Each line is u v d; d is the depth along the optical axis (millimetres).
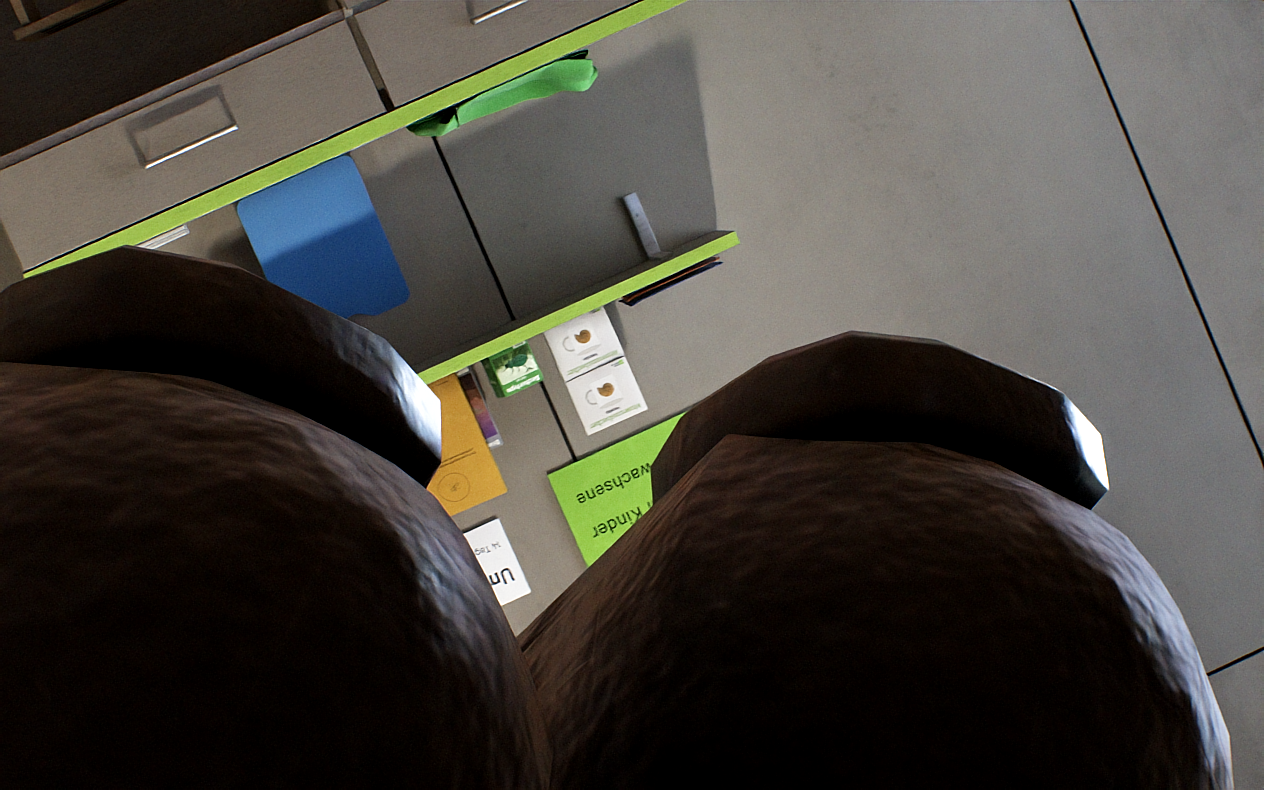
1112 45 6330
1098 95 6332
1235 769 6431
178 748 53
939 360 72
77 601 53
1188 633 70
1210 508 6399
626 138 6224
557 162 6210
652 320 6247
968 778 65
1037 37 6312
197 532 55
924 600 67
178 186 5530
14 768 53
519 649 60
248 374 60
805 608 67
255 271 6150
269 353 60
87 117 6085
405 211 6179
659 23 6221
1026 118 6317
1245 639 6421
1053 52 6317
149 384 58
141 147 5520
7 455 56
